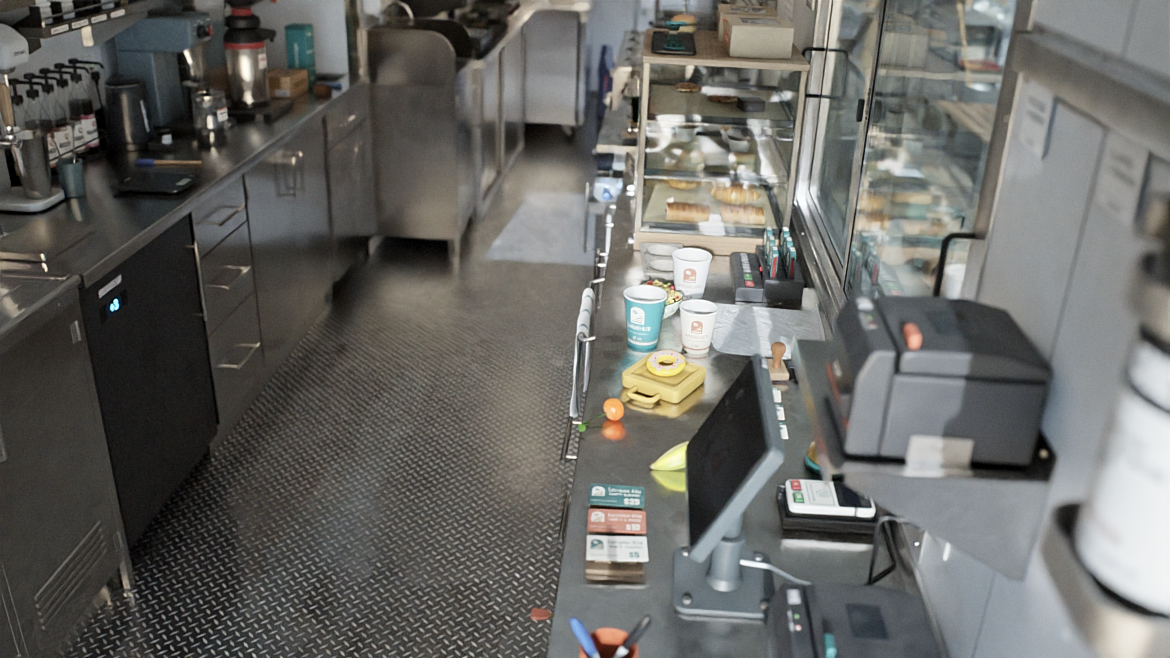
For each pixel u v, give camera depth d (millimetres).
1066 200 965
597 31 8333
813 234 2467
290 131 3669
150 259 2728
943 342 953
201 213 3021
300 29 4217
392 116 4791
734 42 2405
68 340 2325
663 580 1396
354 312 4409
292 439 3432
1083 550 604
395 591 2738
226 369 3281
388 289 4657
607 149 3646
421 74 4698
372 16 4804
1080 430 904
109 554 2567
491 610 2683
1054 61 956
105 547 2545
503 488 3212
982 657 1112
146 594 2679
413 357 4032
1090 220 909
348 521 3020
